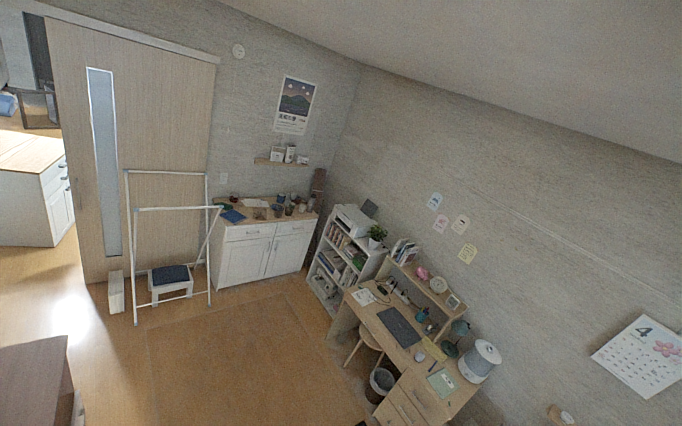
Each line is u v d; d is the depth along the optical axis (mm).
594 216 1504
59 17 1459
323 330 2730
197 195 2468
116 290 2167
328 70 2569
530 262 1750
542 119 1628
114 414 1695
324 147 3056
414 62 1227
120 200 2131
